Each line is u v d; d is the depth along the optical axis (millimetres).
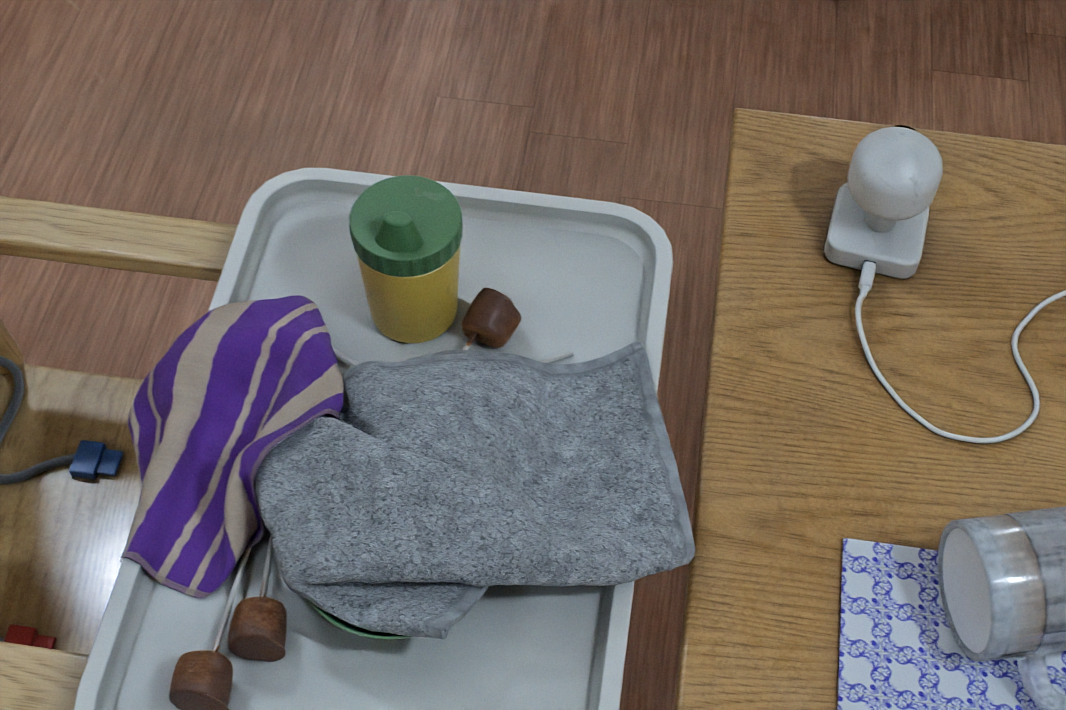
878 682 897
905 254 1068
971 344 1049
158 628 904
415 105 2233
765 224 1112
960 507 972
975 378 1032
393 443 901
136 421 1013
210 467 967
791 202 1125
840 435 1004
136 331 1984
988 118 2229
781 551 952
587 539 895
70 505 1194
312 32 2324
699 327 1997
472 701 879
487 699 880
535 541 862
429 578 858
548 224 1093
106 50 2296
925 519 967
